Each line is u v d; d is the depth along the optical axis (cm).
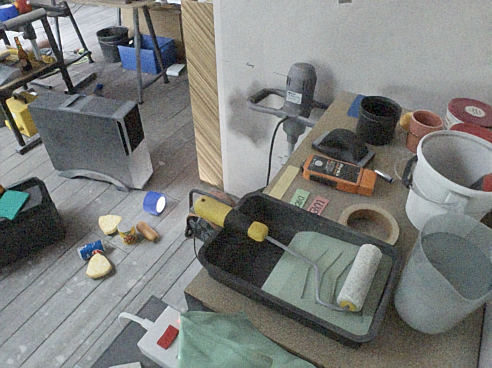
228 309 50.8
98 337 134.0
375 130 75.6
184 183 198.9
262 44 123.3
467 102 77.2
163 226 176.4
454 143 59.6
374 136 76.7
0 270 156.5
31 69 218.2
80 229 175.3
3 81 202.4
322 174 68.1
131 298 147.2
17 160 217.7
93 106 169.3
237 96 144.3
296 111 114.7
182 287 151.3
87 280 153.5
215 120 163.3
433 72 97.9
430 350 44.9
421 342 45.8
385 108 80.0
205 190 194.6
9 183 201.6
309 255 54.6
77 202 189.3
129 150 174.4
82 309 142.9
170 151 220.3
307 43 114.2
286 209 58.9
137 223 171.1
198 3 128.9
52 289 149.7
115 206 187.2
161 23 306.0
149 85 261.9
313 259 53.9
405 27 94.6
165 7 311.1
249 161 164.3
